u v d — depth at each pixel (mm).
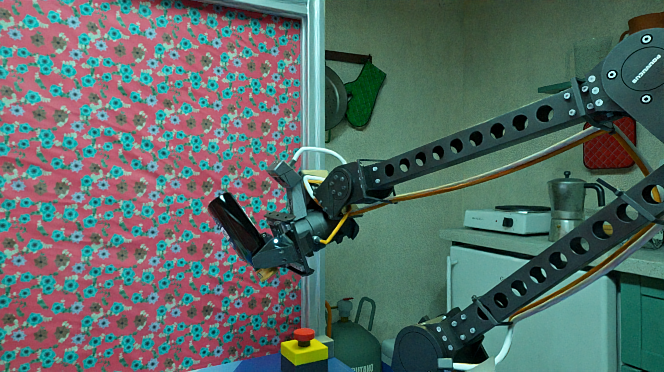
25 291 791
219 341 947
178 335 909
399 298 2300
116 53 851
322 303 1014
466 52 2438
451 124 2430
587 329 1194
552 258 529
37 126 796
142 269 876
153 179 883
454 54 2431
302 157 1019
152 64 880
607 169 1786
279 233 696
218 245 943
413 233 2332
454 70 2433
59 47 809
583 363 1206
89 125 832
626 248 489
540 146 2044
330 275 2131
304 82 1014
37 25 795
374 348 1873
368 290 2221
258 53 979
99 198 840
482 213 1588
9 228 779
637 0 1693
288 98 1013
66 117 815
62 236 814
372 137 2220
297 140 1024
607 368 1161
